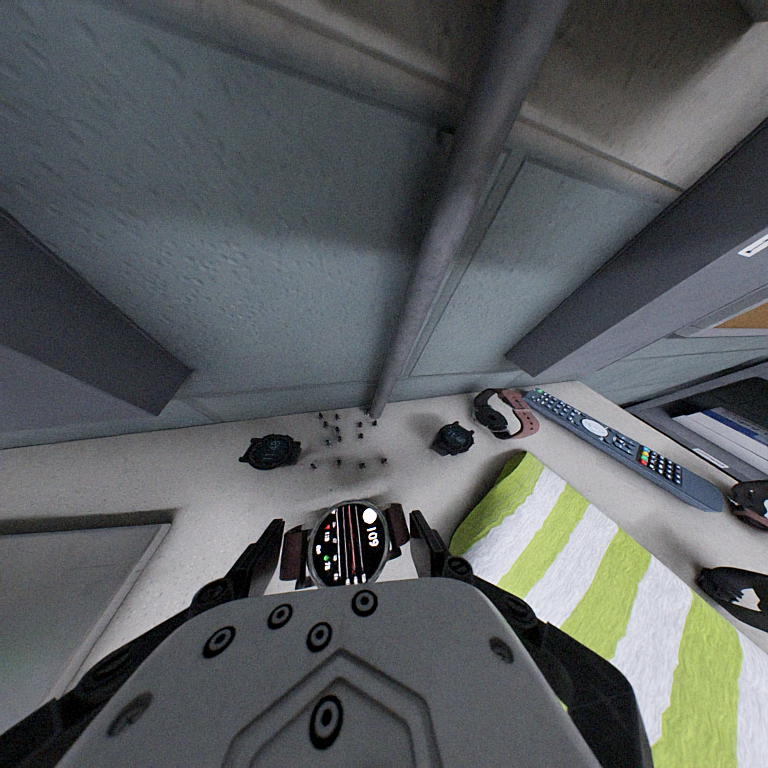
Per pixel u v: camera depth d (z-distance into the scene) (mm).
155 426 182
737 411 923
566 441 247
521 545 138
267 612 55
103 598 102
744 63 68
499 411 275
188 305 95
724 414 844
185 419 183
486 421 244
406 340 120
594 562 145
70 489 144
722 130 83
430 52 53
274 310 108
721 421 799
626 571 144
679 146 85
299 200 72
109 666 53
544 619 119
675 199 105
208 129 55
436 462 201
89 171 57
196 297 93
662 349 333
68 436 165
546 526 155
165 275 83
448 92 59
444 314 141
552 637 63
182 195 65
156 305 92
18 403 76
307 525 105
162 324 101
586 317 145
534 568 134
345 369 172
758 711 102
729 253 94
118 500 143
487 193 83
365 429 221
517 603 72
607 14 54
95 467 157
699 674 110
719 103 75
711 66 67
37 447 163
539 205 92
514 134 70
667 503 199
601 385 474
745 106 78
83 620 97
